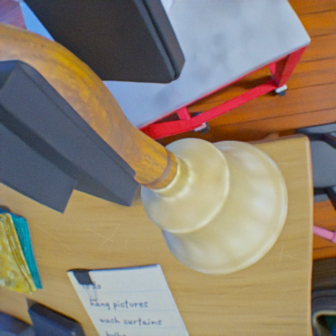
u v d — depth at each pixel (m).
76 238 0.311
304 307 0.215
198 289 0.258
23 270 0.319
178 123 0.698
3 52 0.052
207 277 0.253
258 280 0.232
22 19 1.292
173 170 0.106
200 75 0.284
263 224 0.135
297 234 0.215
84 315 0.329
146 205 0.130
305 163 0.209
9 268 0.336
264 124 0.906
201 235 0.123
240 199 0.124
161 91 0.302
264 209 0.136
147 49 0.062
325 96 0.808
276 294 0.226
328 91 0.801
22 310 0.394
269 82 0.700
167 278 0.270
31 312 0.342
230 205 0.118
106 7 0.054
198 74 0.284
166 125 0.623
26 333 0.369
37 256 0.347
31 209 0.337
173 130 0.648
